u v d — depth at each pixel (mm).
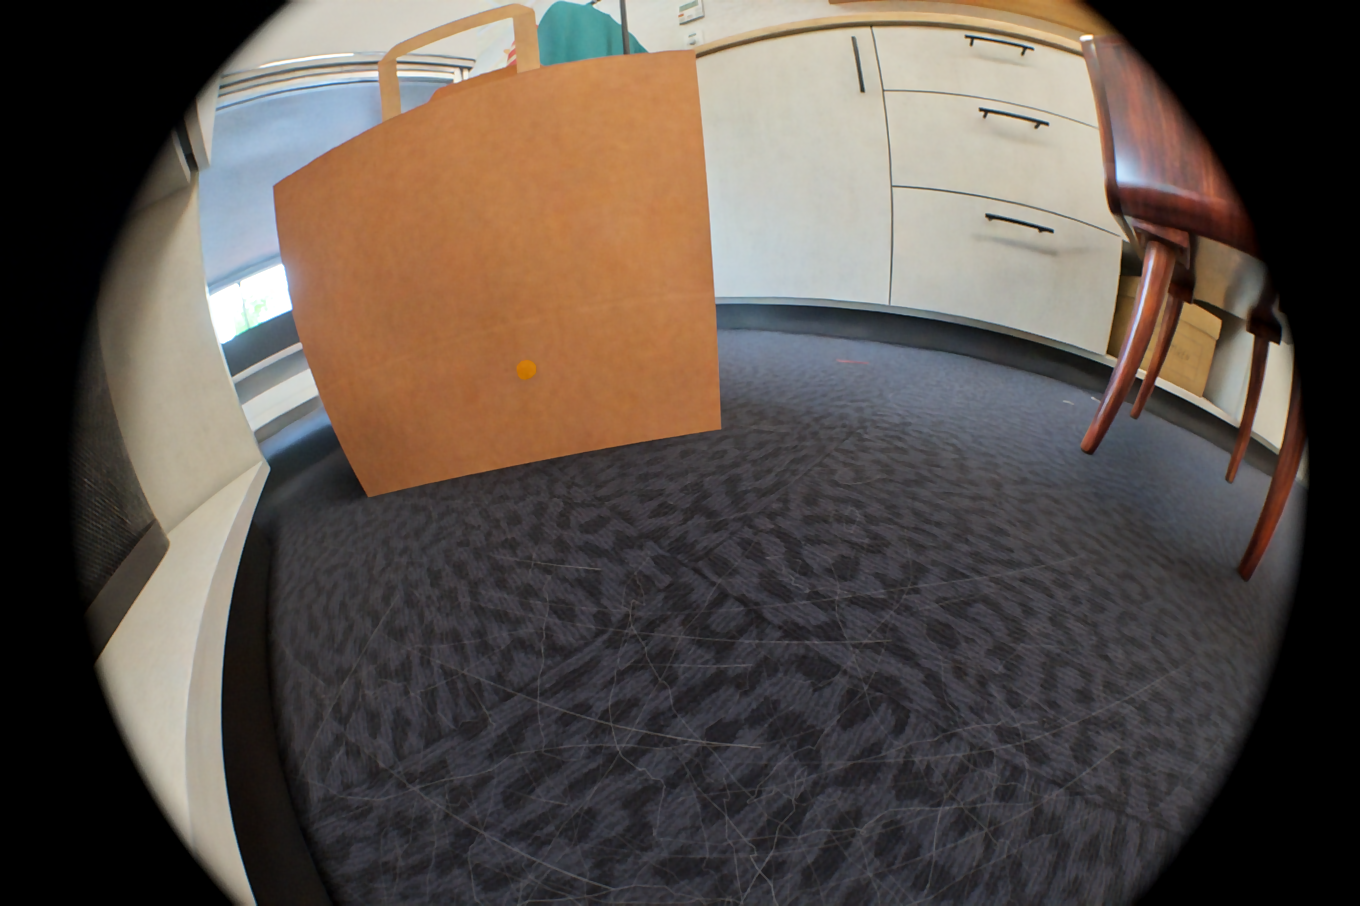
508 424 315
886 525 213
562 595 189
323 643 142
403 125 140
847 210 614
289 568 203
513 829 80
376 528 256
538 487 294
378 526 259
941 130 381
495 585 196
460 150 174
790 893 59
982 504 216
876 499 238
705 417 353
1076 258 352
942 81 298
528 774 102
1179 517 127
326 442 572
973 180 413
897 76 344
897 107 398
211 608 53
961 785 76
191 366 111
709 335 308
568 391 311
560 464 328
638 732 121
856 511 229
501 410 306
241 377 235
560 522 249
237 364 328
